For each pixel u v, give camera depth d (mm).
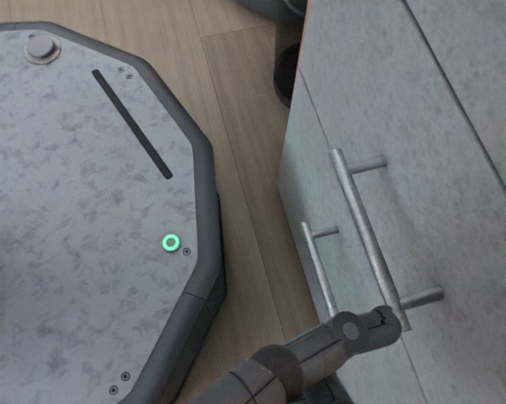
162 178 482
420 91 234
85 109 513
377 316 211
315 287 603
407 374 346
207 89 842
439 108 221
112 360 407
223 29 902
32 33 555
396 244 309
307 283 700
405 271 305
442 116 220
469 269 228
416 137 249
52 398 392
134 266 442
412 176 264
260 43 891
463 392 264
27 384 396
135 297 430
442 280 258
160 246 451
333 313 402
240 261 711
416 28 225
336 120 370
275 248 721
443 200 237
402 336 338
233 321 673
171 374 441
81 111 512
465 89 198
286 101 815
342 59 327
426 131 237
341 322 199
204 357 651
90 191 473
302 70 431
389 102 271
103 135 500
